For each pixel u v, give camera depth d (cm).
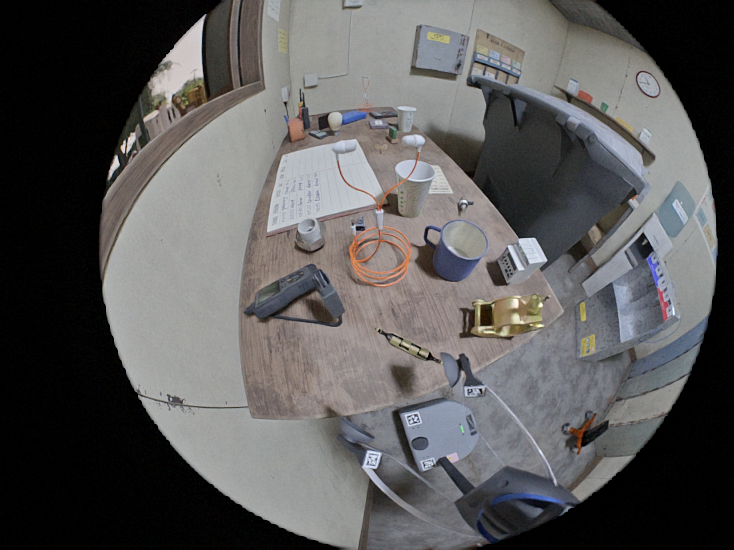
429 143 70.2
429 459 46.4
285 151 60.6
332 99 96.7
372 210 43.5
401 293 32.4
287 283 26.6
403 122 71.3
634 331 53.6
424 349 26.4
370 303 30.7
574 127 30.0
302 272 28.8
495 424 66.8
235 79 28.8
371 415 69.1
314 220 33.3
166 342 7.0
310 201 41.7
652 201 60.4
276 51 40.0
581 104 96.1
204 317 16.6
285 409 17.8
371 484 35.5
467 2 47.7
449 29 69.7
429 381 24.0
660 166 41.9
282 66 53.7
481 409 73.2
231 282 27.3
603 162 32.5
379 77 94.2
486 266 37.4
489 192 106.3
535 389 77.9
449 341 28.0
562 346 94.2
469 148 166.9
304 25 44.8
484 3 46.6
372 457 9.4
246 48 21.6
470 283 34.8
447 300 32.4
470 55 89.6
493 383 82.4
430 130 141.1
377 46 74.4
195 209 18.0
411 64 91.0
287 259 33.5
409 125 73.0
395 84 101.6
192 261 16.5
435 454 48.1
